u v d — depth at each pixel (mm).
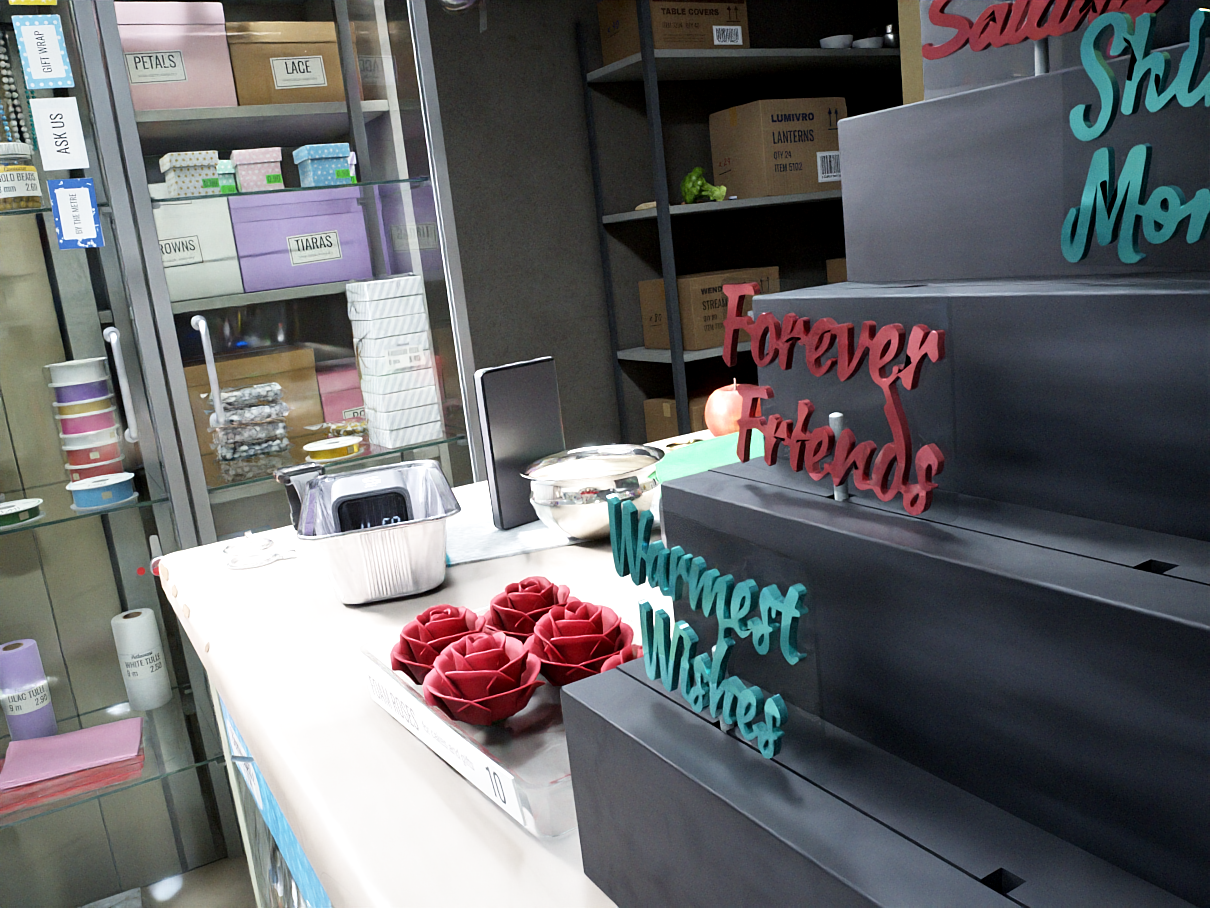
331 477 891
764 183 4072
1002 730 257
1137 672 220
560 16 3982
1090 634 228
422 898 382
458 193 3867
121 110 1213
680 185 3945
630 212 3940
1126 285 271
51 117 1183
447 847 414
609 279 4219
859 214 399
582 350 4224
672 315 3829
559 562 774
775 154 4065
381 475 841
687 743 316
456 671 485
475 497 1014
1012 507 298
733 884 287
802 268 4755
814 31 4615
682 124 4326
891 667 288
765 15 4468
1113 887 227
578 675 515
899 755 293
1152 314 252
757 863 274
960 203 356
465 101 3833
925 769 284
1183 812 216
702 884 303
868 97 4825
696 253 4446
